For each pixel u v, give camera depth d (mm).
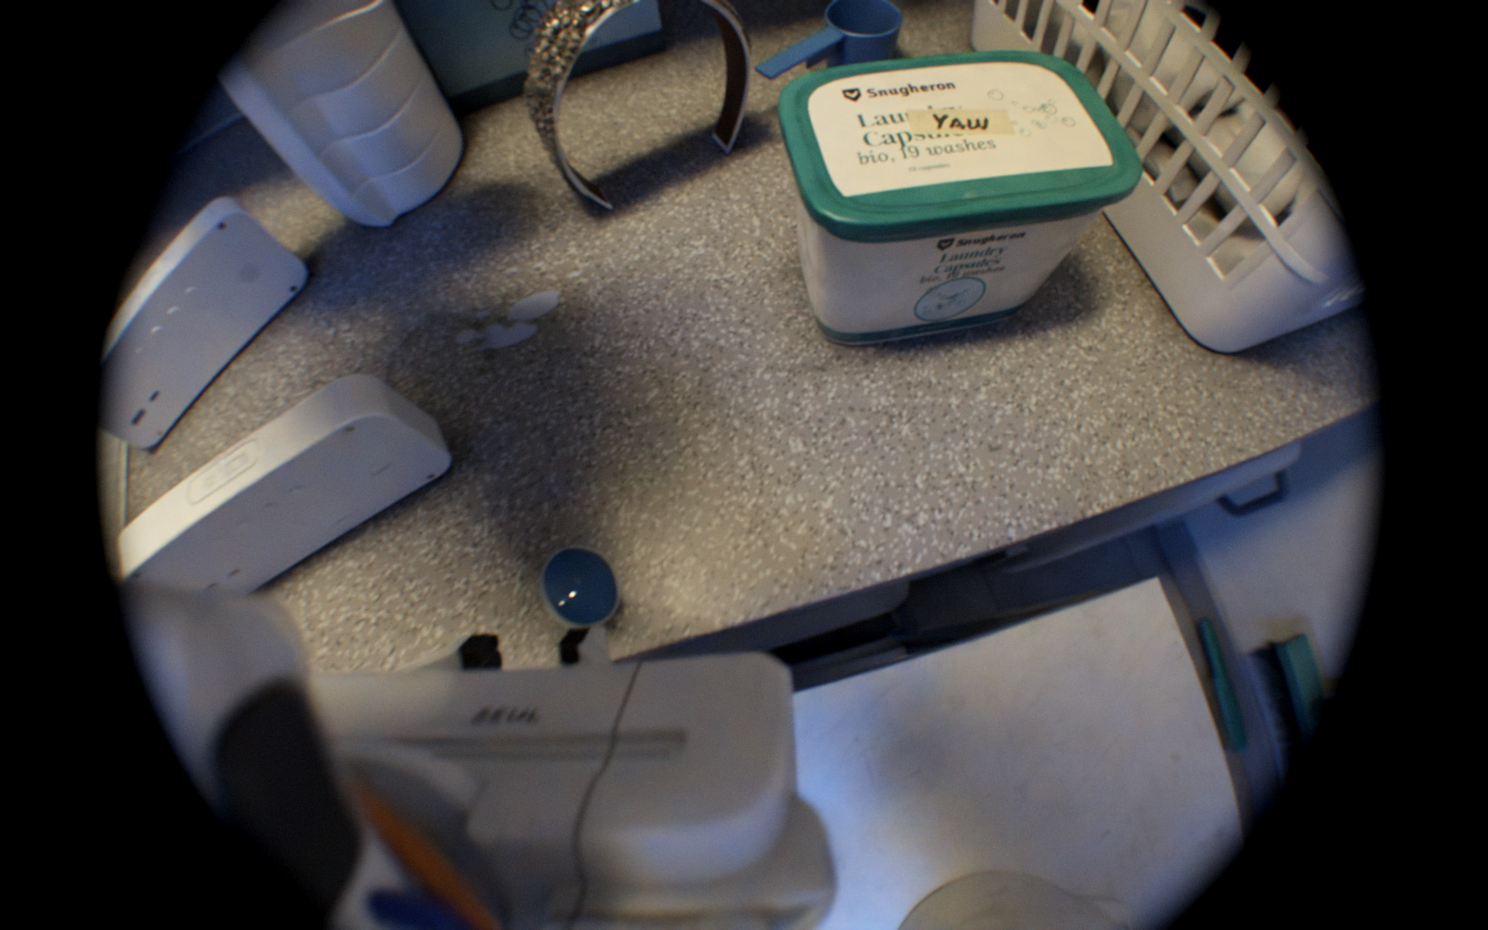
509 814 111
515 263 386
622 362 353
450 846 115
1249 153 320
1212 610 1037
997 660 350
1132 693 336
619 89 447
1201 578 1053
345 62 301
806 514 312
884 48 402
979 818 317
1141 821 308
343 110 321
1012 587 1155
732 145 414
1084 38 443
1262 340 321
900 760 333
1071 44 440
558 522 318
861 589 297
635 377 348
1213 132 332
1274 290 263
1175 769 316
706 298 366
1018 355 339
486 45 403
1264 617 917
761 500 316
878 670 352
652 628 295
